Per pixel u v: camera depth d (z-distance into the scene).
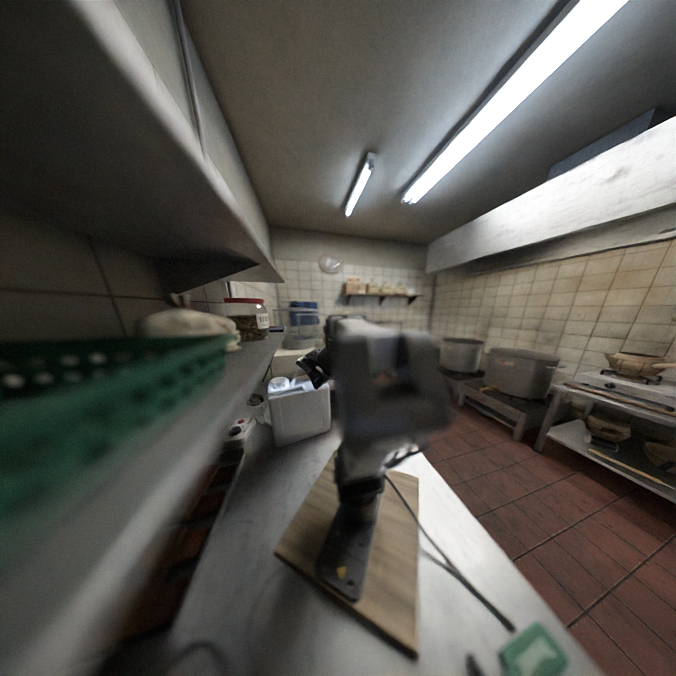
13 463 0.093
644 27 0.578
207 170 0.142
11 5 0.063
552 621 0.203
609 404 0.887
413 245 2.505
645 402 0.885
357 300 2.490
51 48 0.073
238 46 0.621
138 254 0.341
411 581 0.227
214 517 0.301
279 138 0.958
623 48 0.624
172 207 0.188
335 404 0.173
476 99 0.777
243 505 0.322
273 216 1.772
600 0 0.486
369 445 0.133
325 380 0.407
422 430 0.134
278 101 0.786
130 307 0.316
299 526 0.284
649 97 0.769
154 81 0.092
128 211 0.196
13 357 0.158
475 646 0.188
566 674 0.174
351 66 0.672
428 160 1.098
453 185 1.321
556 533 0.771
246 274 0.561
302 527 0.282
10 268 0.189
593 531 0.778
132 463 0.097
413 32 0.589
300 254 2.128
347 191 1.391
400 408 0.132
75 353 0.169
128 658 0.180
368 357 0.134
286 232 2.026
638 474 0.870
